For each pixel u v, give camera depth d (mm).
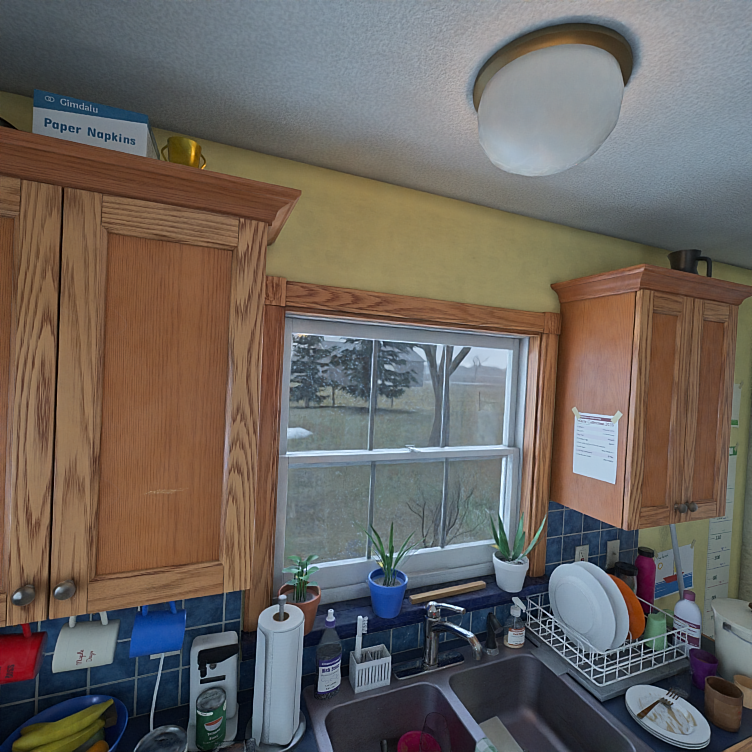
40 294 703
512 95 729
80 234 722
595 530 1680
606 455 1366
